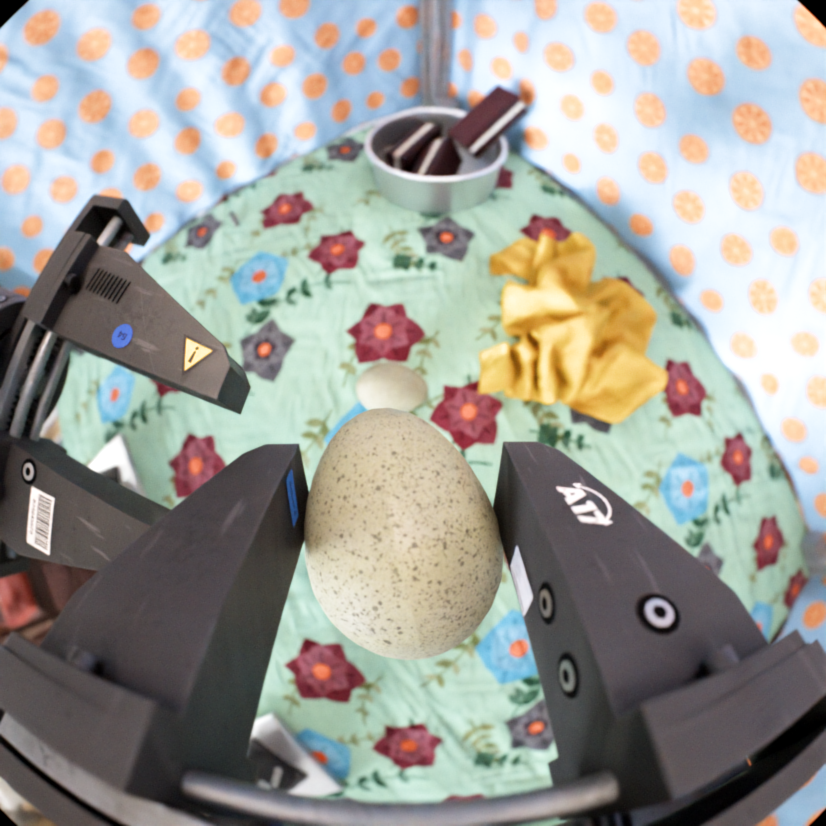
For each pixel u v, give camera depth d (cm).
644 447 38.1
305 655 33.7
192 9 18.0
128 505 7.9
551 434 38.9
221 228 48.2
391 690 32.6
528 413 39.6
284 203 48.7
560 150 43.7
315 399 40.7
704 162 25.8
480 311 42.8
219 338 43.2
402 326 42.5
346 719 31.6
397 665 33.4
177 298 45.3
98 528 6.9
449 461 8.6
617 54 23.4
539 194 47.8
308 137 49.0
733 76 14.3
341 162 50.7
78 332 7.5
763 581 32.5
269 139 45.5
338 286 44.2
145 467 39.3
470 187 42.3
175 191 42.9
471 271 44.2
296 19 27.3
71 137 22.2
